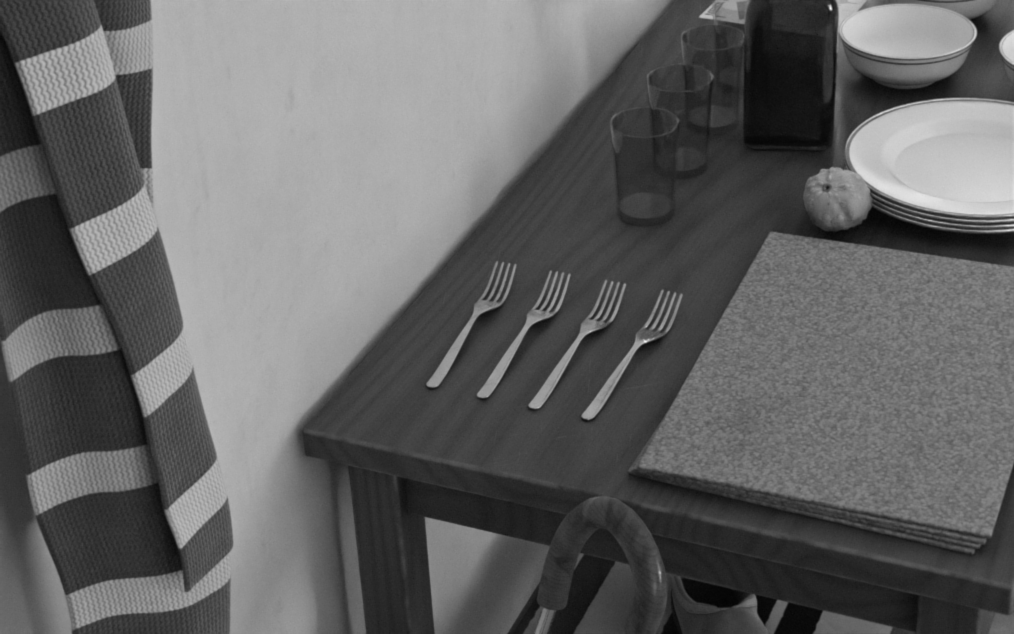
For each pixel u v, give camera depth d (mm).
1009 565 1489
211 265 1524
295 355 1679
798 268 1842
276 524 1700
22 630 1373
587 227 1963
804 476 1569
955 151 2011
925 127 2042
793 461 1586
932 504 1530
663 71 2262
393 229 1817
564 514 1668
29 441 1208
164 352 1214
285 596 1739
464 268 1907
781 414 1643
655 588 1469
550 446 1649
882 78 2164
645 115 2169
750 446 1607
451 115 1896
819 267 1842
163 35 1409
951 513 1520
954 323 1748
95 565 1272
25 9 1090
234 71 1507
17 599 1361
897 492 1545
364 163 1739
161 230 1449
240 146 1534
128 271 1177
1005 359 1695
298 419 1704
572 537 1531
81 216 1147
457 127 1914
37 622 1388
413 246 1865
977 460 1575
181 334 1227
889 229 1927
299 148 1624
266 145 1572
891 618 1580
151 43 1221
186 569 1261
